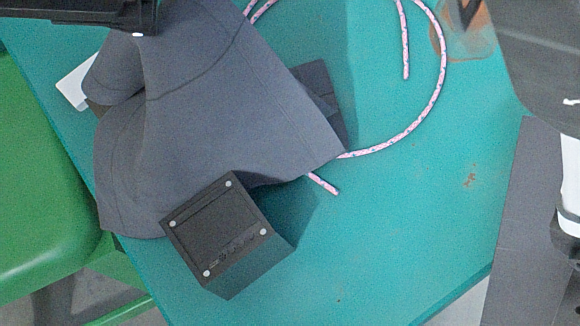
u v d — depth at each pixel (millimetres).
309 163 707
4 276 951
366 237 710
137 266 696
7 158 1005
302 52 774
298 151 697
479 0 290
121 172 663
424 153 740
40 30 775
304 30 783
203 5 598
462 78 769
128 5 467
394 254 705
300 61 771
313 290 692
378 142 743
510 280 653
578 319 633
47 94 751
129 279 1074
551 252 662
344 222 714
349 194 724
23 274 957
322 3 794
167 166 626
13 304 1372
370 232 712
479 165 737
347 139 736
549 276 655
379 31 785
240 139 651
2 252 960
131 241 703
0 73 1044
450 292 694
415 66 772
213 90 613
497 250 662
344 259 702
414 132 747
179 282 691
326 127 704
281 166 696
